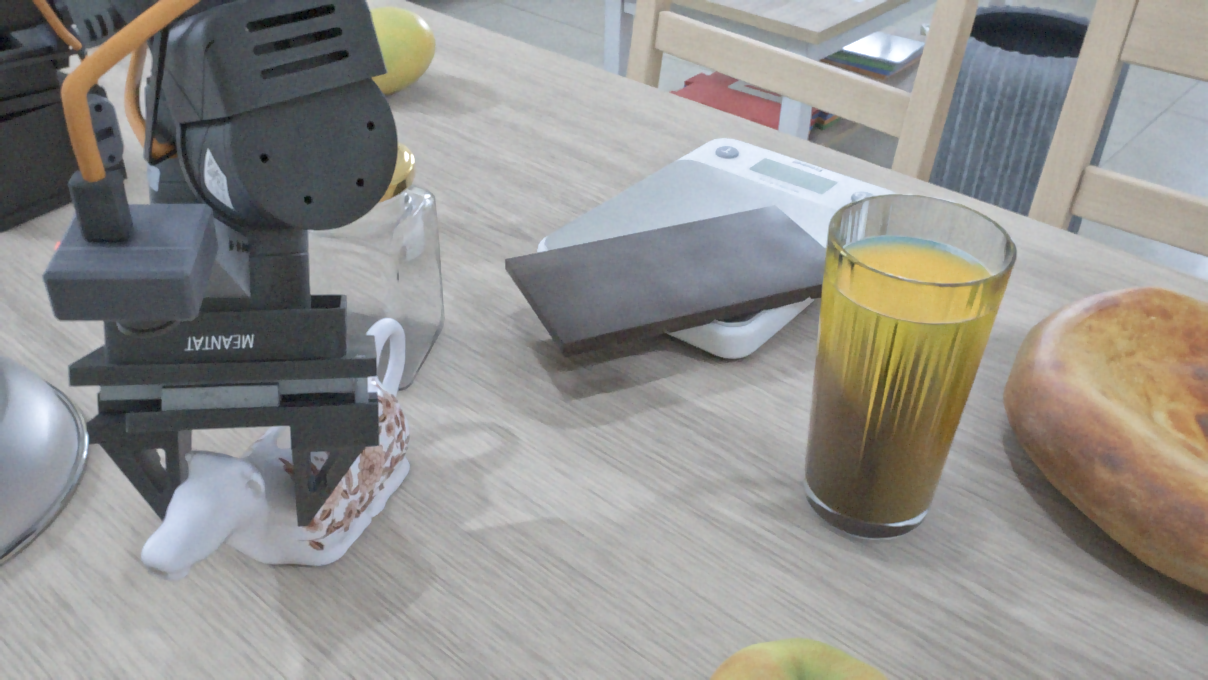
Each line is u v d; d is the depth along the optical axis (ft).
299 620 1.456
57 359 1.918
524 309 2.078
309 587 1.504
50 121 2.286
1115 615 1.493
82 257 0.924
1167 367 1.824
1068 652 1.439
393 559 1.549
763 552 1.575
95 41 1.259
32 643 1.417
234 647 1.418
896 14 7.132
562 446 1.756
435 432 1.778
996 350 2.000
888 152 8.310
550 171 2.556
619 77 3.039
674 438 1.778
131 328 0.988
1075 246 2.319
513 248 2.264
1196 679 1.408
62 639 1.423
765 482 1.696
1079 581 1.542
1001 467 1.737
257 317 1.292
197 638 1.429
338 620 1.458
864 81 3.704
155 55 1.115
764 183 2.356
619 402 1.852
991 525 1.630
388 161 1.198
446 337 1.998
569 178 2.529
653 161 2.611
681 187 2.319
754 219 2.135
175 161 1.273
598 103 2.888
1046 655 1.435
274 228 1.271
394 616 1.465
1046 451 1.617
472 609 1.478
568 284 1.928
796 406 1.853
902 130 3.630
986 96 5.607
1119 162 8.251
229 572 1.523
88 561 1.534
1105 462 1.546
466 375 1.905
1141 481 1.510
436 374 1.906
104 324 1.265
